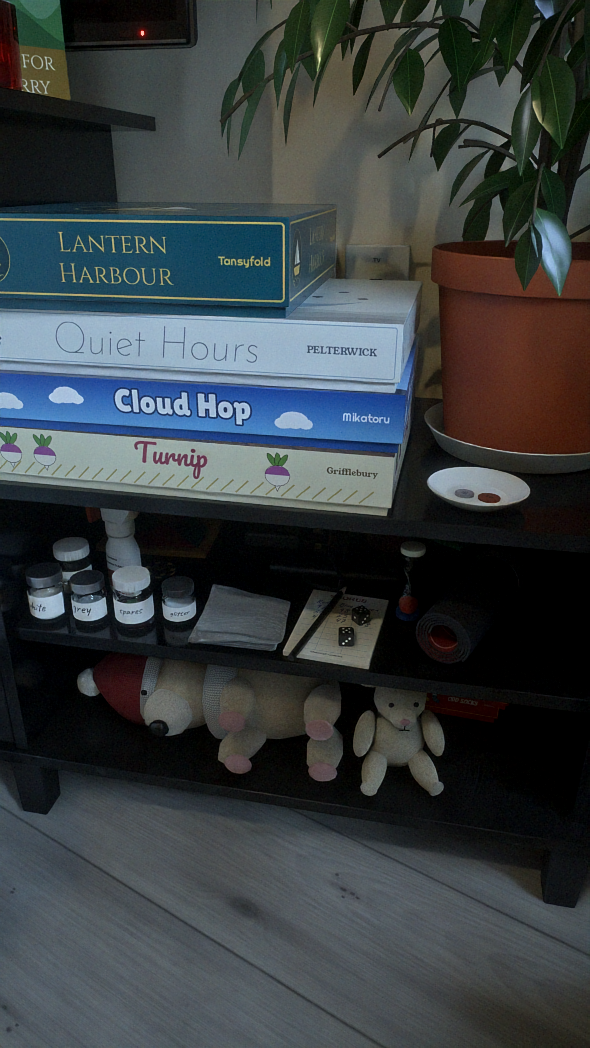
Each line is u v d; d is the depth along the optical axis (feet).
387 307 2.128
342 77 3.011
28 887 2.708
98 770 2.778
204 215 1.869
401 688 2.415
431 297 3.301
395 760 2.711
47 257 1.983
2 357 2.170
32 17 2.374
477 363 2.344
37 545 2.774
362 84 3.007
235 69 3.077
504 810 2.586
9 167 2.386
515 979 2.405
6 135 2.355
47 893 2.686
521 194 1.969
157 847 2.872
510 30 1.614
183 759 2.806
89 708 3.072
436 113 2.997
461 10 2.634
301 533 3.230
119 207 2.314
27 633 2.647
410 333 2.220
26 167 2.479
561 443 2.379
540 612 2.753
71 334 2.093
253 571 3.029
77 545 2.777
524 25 1.599
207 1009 2.315
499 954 2.483
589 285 2.083
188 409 2.101
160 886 2.715
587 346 2.206
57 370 2.164
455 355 2.420
